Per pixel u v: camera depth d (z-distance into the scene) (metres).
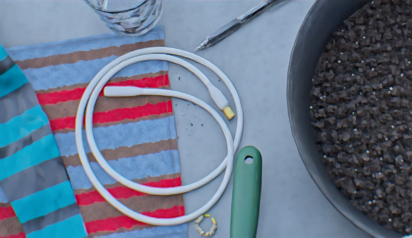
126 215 1.007
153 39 1.063
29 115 1.032
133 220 1.005
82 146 1.023
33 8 1.079
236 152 1.031
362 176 0.968
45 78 1.050
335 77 0.998
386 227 0.954
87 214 1.007
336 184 0.966
